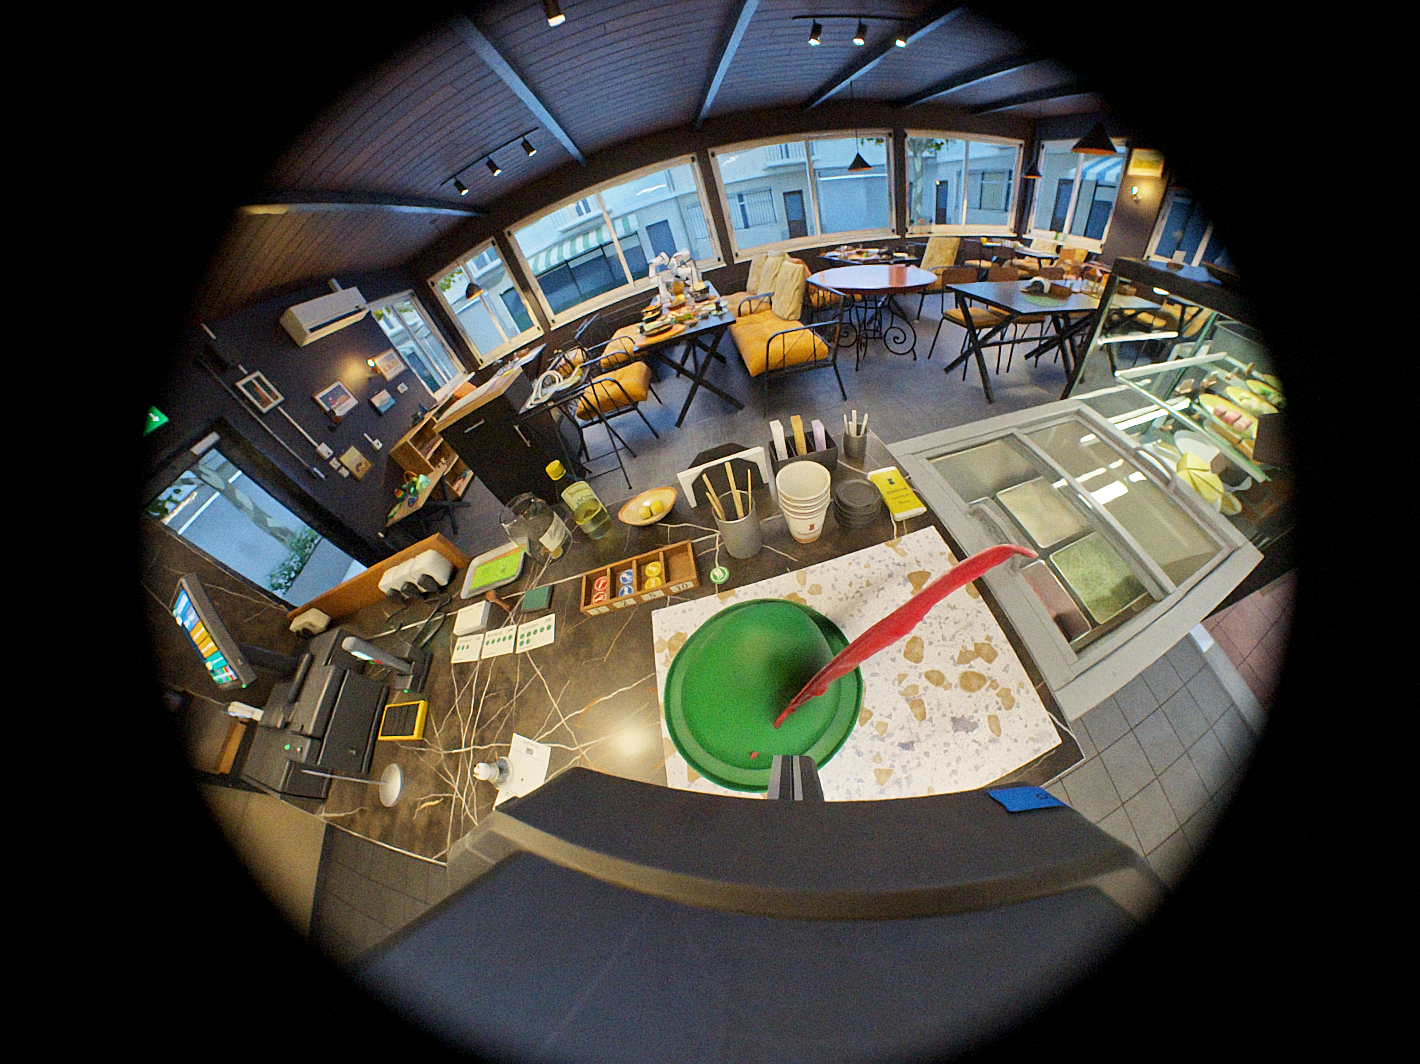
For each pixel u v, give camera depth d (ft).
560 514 7.397
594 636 1.538
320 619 2.241
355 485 6.357
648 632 1.483
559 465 1.612
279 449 4.192
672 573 1.643
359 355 6.563
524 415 5.754
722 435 7.656
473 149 4.079
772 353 6.642
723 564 1.623
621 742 1.174
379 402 7.337
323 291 5.013
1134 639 0.812
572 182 8.126
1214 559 0.795
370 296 6.772
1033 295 4.683
